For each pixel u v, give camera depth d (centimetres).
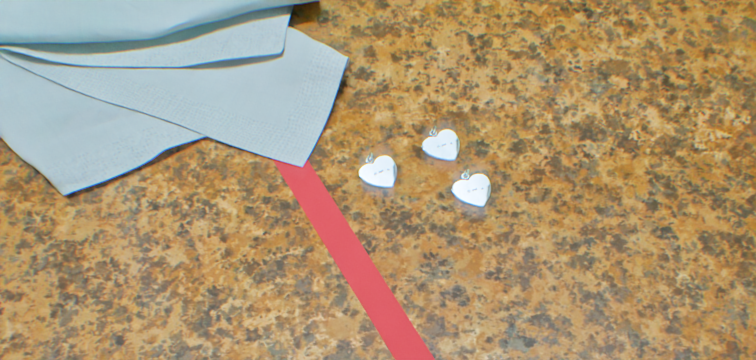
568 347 46.7
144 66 55.5
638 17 58.0
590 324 47.3
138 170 52.2
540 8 58.4
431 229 50.2
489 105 54.5
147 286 48.5
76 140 52.3
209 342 46.9
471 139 53.3
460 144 53.1
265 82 54.7
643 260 49.2
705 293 48.2
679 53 56.5
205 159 52.6
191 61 55.6
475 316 47.5
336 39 57.2
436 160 52.5
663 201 51.1
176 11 56.3
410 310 47.7
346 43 57.0
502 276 48.7
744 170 52.1
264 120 53.7
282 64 54.9
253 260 49.3
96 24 55.0
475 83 55.4
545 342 46.8
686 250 49.5
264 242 49.8
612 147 52.9
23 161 52.6
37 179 51.9
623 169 52.2
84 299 48.1
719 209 50.8
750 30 57.4
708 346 46.7
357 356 46.4
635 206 50.9
